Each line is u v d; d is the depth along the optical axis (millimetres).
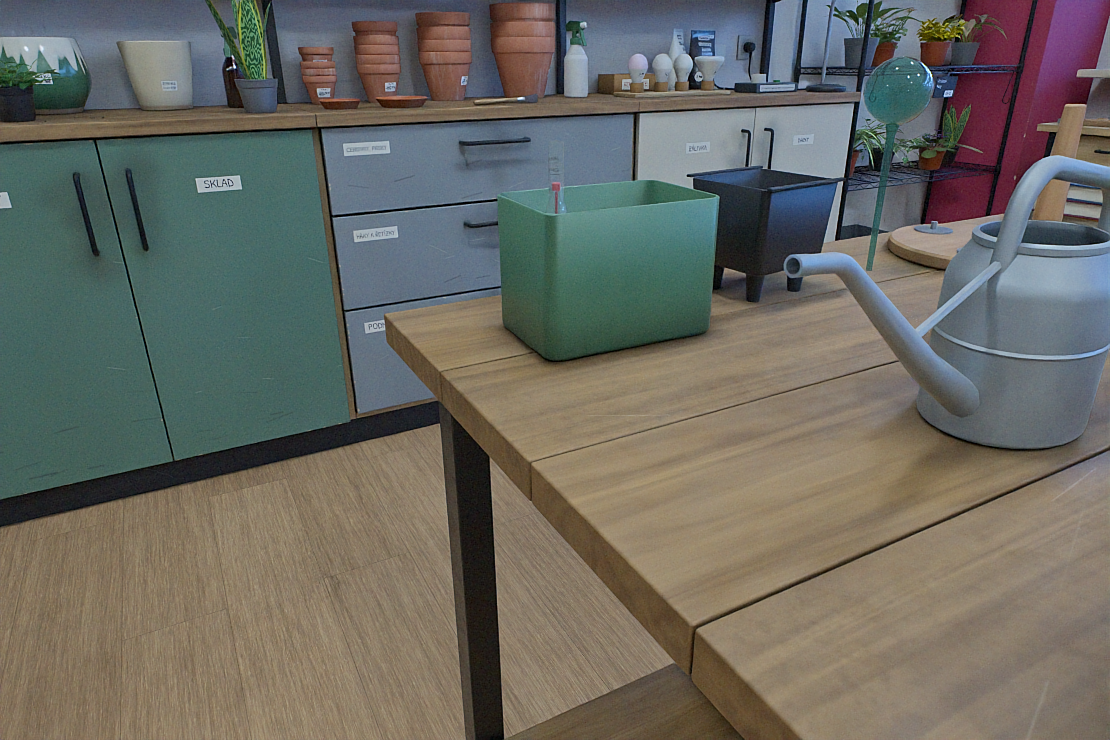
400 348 704
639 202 724
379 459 1980
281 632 1387
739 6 2640
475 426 550
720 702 324
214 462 1891
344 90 2112
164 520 1725
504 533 1669
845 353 634
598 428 509
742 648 320
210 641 1366
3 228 1474
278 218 1714
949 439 491
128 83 1865
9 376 1567
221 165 1620
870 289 369
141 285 1626
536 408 539
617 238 596
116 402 1684
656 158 2152
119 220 1564
